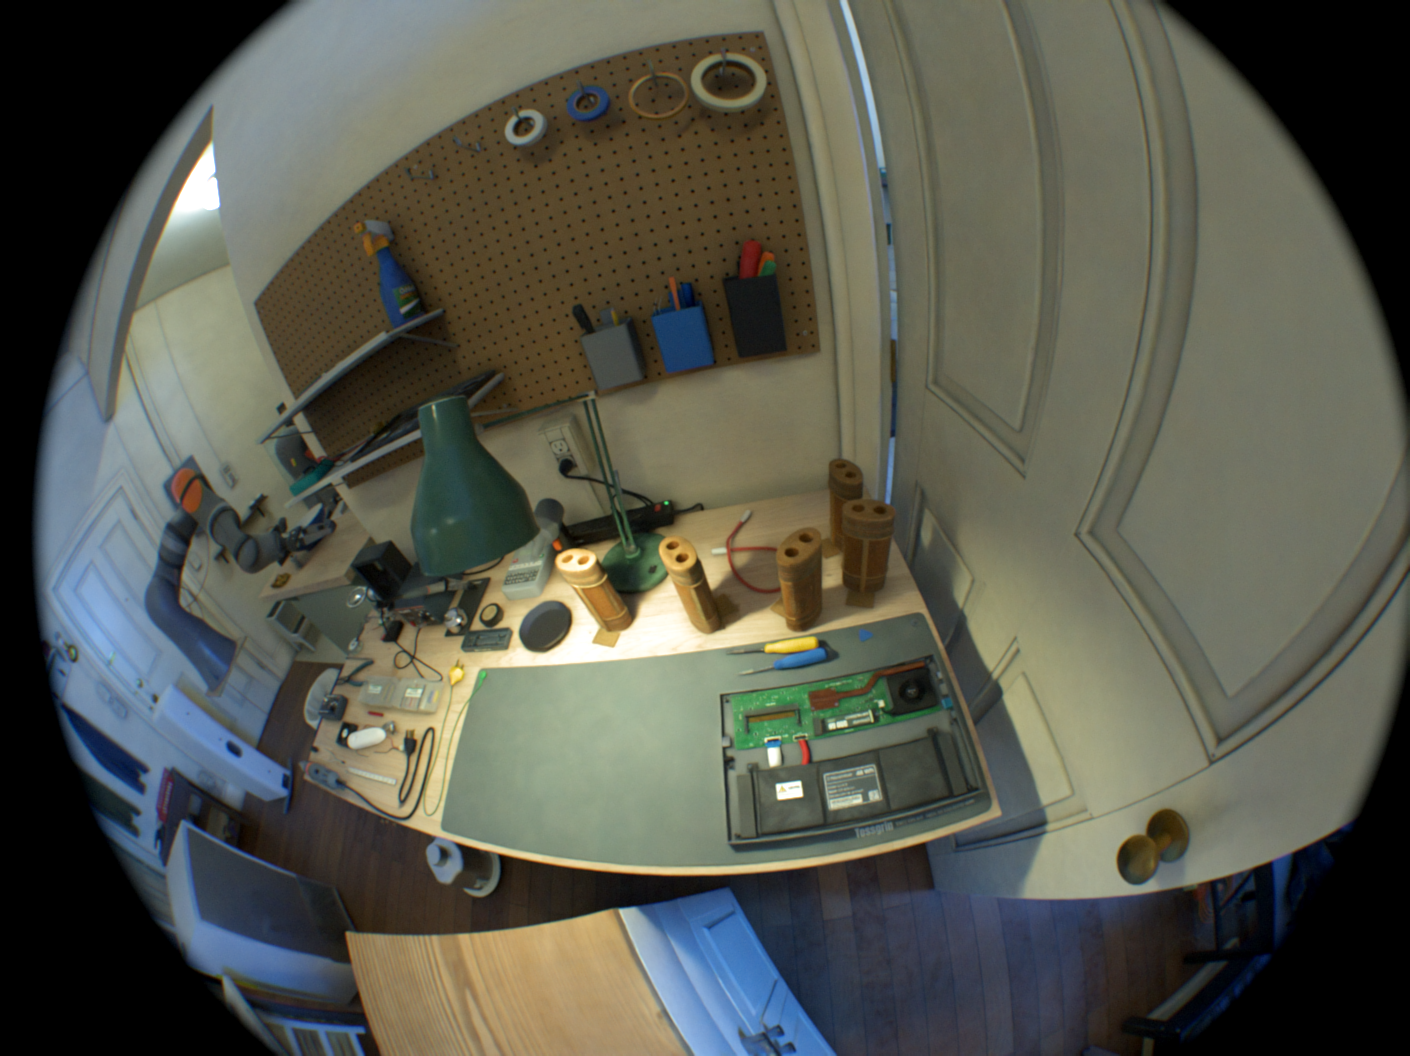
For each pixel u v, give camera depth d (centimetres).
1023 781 41.6
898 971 54.9
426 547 30.2
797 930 72.0
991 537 49.5
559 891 86.1
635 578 73.9
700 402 74.3
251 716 124.7
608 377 60.9
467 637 71.1
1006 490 43.8
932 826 35.3
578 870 92.1
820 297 61.1
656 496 88.9
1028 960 42.1
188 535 45.9
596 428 76.4
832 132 39.6
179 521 41.8
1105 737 25.7
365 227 33.1
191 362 80.8
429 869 87.0
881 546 56.4
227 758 65.4
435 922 69.8
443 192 38.7
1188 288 10.9
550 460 75.0
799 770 43.7
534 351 62.2
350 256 40.5
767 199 47.7
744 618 65.1
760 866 36.5
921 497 75.3
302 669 174.1
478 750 52.4
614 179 43.7
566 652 65.9
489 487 32.8
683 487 87.6
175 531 39.6
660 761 49.0
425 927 67.0
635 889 87.0
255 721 126.9
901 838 35.4
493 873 86.7
